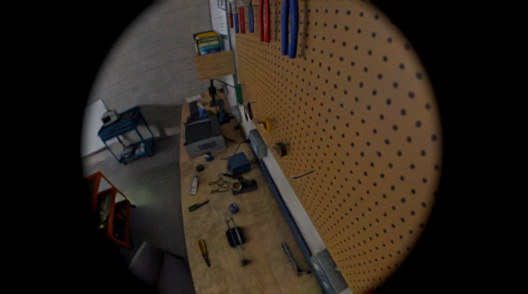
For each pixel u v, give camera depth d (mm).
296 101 388
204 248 745
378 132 188
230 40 1045
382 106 170
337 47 206
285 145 506
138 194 1932
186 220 868
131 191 1959
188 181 1085
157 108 2420
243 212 916
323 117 304
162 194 1960
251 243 779
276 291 586
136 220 1630
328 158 326
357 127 225
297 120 413
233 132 1705
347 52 192
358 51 173
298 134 430
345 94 229
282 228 837
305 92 337
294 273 650
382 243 204
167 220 1686
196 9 1637
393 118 158
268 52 446
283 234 811
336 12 173
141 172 2243
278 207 934
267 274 654
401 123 148
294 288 591
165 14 1495
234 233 807
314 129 348
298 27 243
